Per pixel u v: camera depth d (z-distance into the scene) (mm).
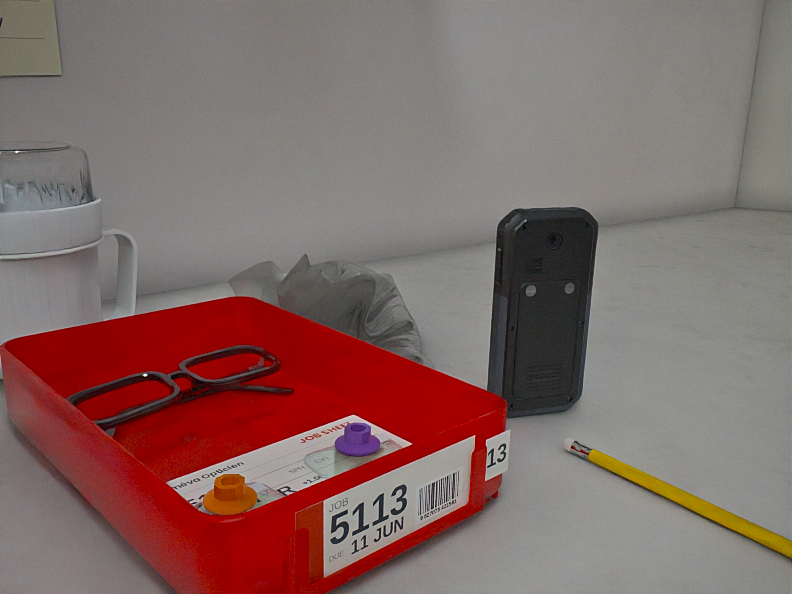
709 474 412
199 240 738
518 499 382
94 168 663
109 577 315
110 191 676
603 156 1088
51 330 495
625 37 1058
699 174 1252
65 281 495
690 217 1222
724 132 1269
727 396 517
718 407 499
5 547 333
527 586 317
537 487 394
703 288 793
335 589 311
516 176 988
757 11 1246
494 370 462
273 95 751
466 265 864
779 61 1264
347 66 795
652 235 1067
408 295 738
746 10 1225
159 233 712
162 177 702
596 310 706
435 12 848
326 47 775
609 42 1039
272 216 782
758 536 348
